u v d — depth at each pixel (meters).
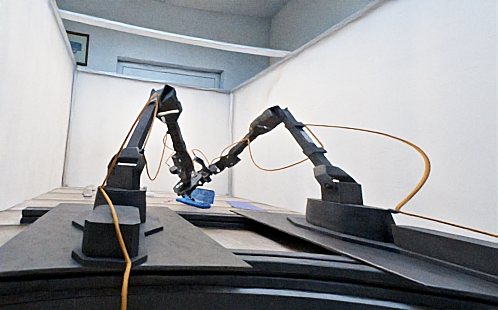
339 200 0.497
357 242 0.439
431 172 0.693
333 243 0.418
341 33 0.953
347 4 1.319
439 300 0.338
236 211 0.653
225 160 0.882
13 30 0.607
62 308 0.238
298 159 1.056
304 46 1.072
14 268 0.221
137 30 1.018
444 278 0.336
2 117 0.572
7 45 0.578
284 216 0.647
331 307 0.297
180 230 0.391
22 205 0.704
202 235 0.372
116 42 1.671
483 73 0.653
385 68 0.805
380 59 0.820
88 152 1.415
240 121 1.525
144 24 1.721
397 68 0.780
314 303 0.294
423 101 0.721
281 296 0.287
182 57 1.737
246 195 1.398
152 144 1.507
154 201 0.975
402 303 0.327
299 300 0.291
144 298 0.255
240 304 0.276
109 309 0.247
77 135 1.412
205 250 0.302
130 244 0.240
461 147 0.657
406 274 0.323
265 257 0.314
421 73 0.735
